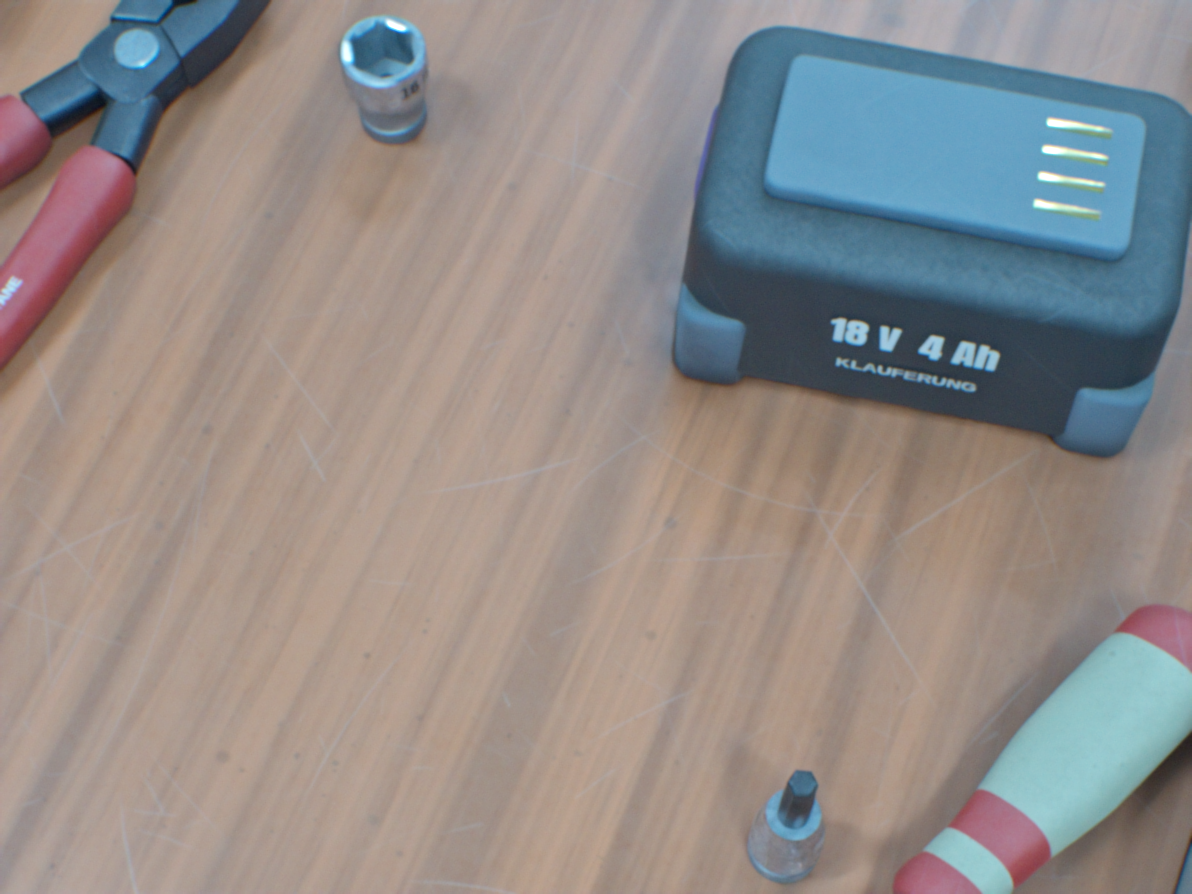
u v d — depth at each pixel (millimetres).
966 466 475
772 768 446
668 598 462
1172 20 525
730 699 452
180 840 439
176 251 496
